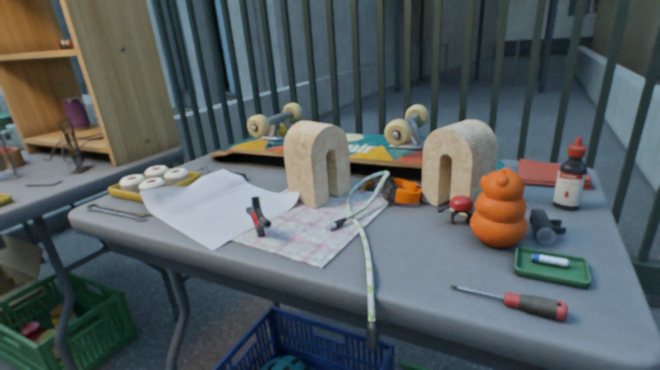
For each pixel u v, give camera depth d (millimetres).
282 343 1301
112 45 1030
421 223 629
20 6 1222
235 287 658
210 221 687
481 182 533
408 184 738
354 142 921
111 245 804
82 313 1613
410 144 845
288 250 570
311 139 660
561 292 447
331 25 1581
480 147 608
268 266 540
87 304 1574
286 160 717
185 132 2238
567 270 481
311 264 533
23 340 1181
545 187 732
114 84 1048
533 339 388
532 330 395
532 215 587
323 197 707
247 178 893
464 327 420
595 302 428
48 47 1306
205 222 684
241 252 580
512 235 515
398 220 644
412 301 450
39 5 1268
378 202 709
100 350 1406
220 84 1976
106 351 1361
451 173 682
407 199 679
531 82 1329
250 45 1809
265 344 1242
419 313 442
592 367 369
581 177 608
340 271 516
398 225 628
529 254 518
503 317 415
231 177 855
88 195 988
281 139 974
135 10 1077
